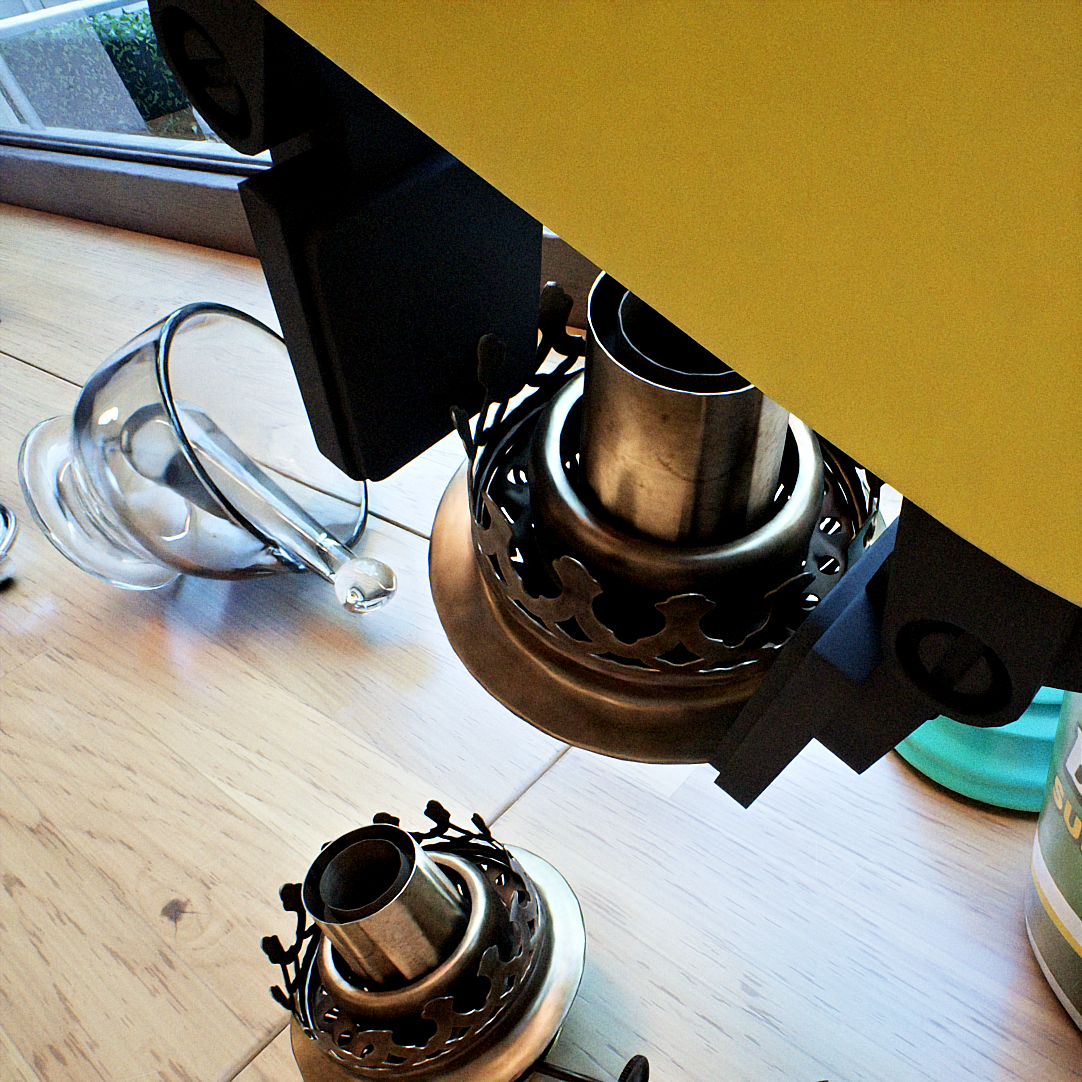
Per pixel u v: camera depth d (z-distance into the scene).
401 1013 0.177
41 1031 0.248
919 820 0.258
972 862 0.246
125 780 0.314
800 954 0.234
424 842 0.276
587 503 0.111
